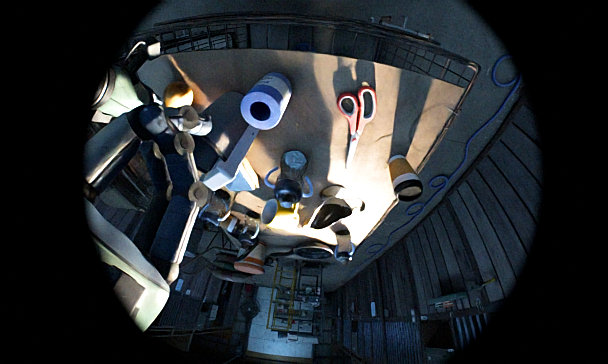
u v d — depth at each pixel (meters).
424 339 1.537
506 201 0.963
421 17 0.685
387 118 0.336
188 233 0.092
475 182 1.298
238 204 0.615
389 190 0.504
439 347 1.303
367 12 0.711
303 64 0.273
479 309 1.004
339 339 4.894
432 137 0.358
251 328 6.499
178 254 0.081
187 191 0.095
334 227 0.697
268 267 3.578
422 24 0.709
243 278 2.348
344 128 0.362
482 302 1.006
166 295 0.067
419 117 0.326
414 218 2.090
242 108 0.234
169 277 0.073
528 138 0.800
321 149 0.408
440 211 1.815
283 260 3.824
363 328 3.309
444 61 0.828
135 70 0.147
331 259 1.028
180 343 3.359
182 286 3.474
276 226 0.526
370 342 2.800
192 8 0.683
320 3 0.699
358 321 3.845
